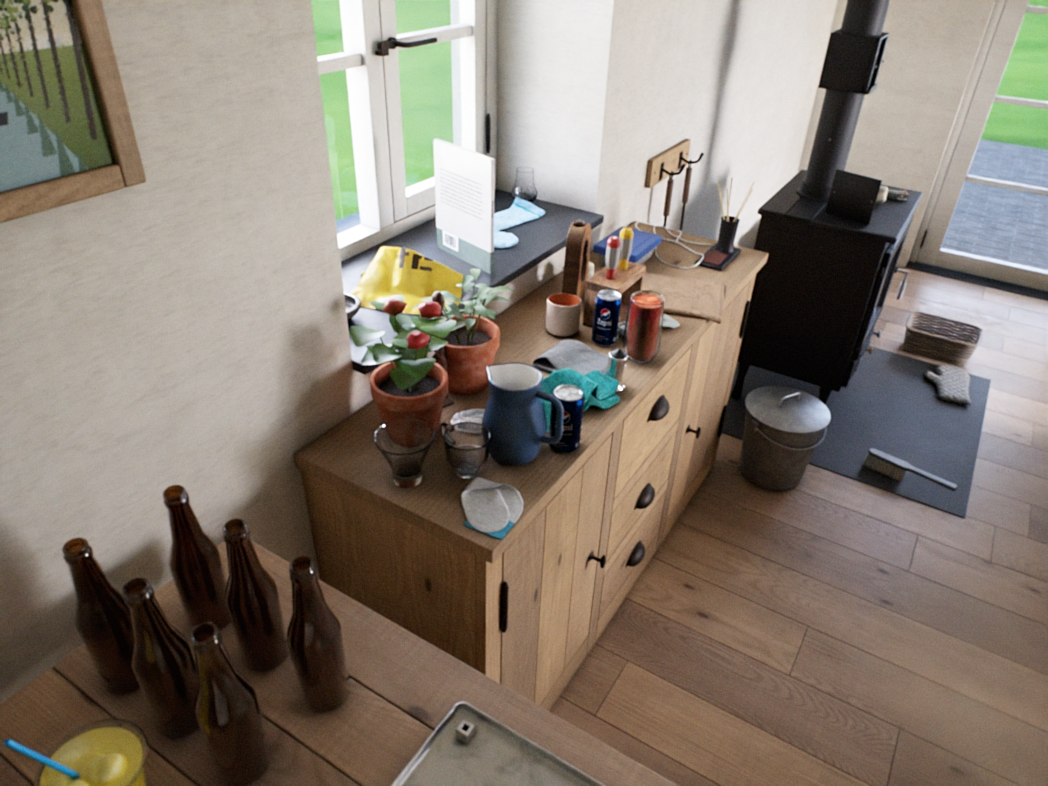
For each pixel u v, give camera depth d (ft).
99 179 2.906
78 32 2.701
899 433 9.424
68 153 2.806
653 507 6.881
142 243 3.221
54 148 2.758
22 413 3.011
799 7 10.686
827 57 8.106
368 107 5.665
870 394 10.159
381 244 6.217
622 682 6.302
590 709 6.081
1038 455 9.165
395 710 2.988
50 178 2.780
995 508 8.318
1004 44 11.867
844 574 7.413
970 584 7.361
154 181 3.178
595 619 6.366
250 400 4.049
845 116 8.337
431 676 3.123
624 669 6.409
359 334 4.204
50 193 2.768
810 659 6.561
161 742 2.842
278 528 4.584
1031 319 12.253
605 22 6.161
